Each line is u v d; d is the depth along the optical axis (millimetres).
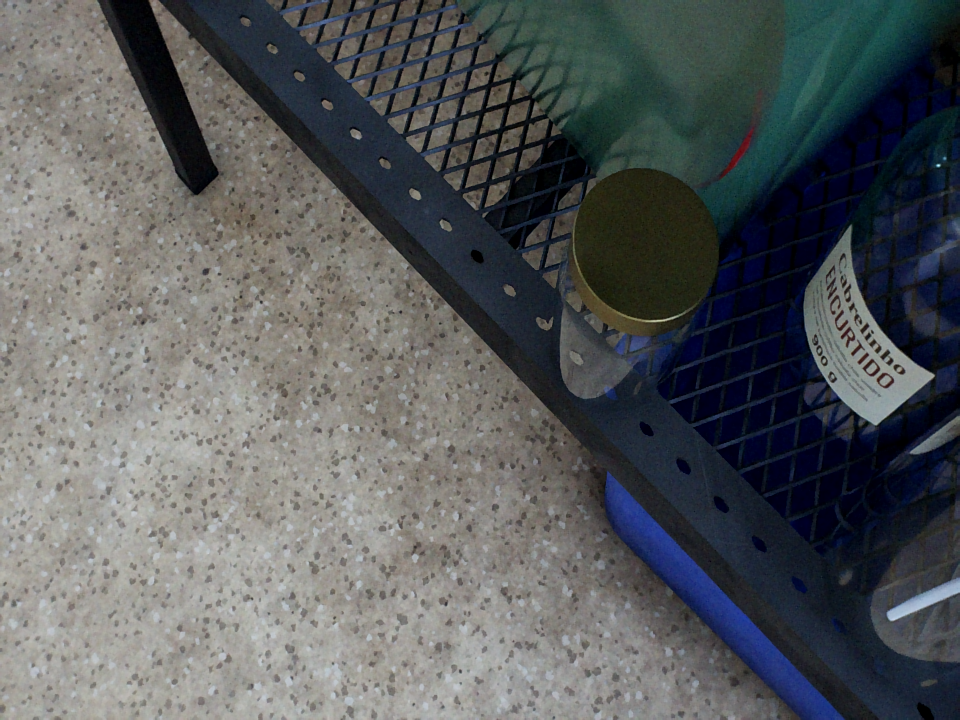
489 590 841
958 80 1028
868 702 440
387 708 808
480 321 521
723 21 369
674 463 478
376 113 545
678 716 808
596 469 879
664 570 807
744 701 812
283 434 887
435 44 1037
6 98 1008
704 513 469
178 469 875
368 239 957
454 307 541
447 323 927
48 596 836
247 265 945
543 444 887
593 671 819
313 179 979
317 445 884
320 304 932
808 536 856
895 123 756
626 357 497
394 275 943
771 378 907
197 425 889
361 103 547
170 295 934
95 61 1025
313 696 810
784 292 937
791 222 881
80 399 897
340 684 814
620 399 489
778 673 752
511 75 1025
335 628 829
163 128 878
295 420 892
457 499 869
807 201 858
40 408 893
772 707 811
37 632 825
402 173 532
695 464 477
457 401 900
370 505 866
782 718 808
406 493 870
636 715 808
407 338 921
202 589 839
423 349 917
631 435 482
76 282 937
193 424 890
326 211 967
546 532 859
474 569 847
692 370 906
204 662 818
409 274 944
